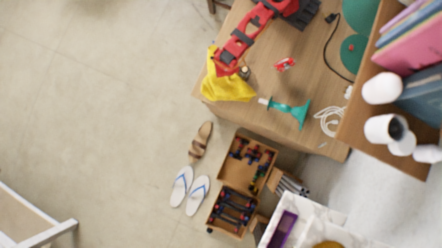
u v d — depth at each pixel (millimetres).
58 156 1752
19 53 1779
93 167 1749
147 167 1747
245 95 983
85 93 1765
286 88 1005
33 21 1786
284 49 1010
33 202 1743
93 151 1752
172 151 1750
